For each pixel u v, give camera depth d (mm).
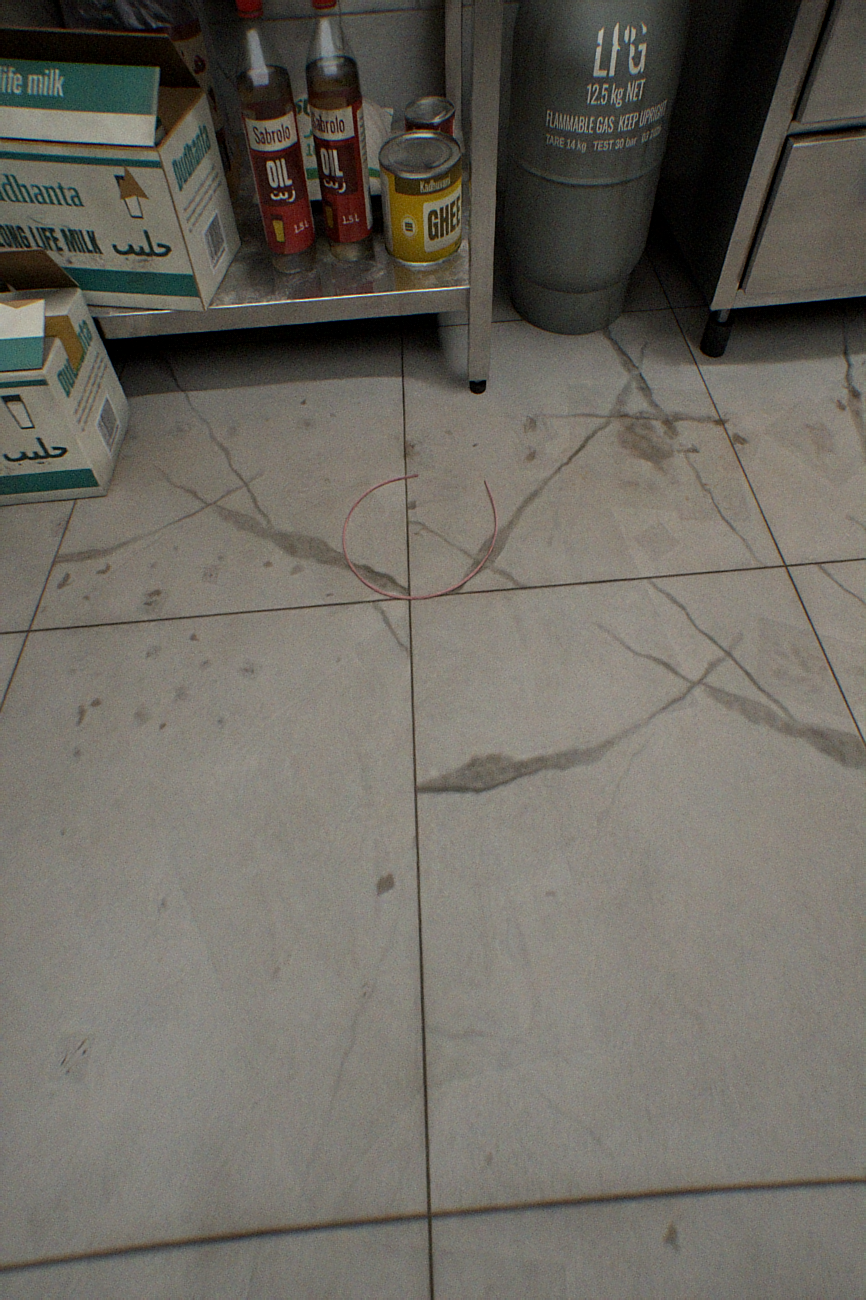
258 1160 567
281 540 963
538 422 1088
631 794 735
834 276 1018
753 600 875
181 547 963
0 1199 561
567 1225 537
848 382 1116
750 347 1181
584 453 1043
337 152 967
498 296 1302
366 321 1270
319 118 942
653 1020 614
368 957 652
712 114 1029
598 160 996
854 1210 539
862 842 697
